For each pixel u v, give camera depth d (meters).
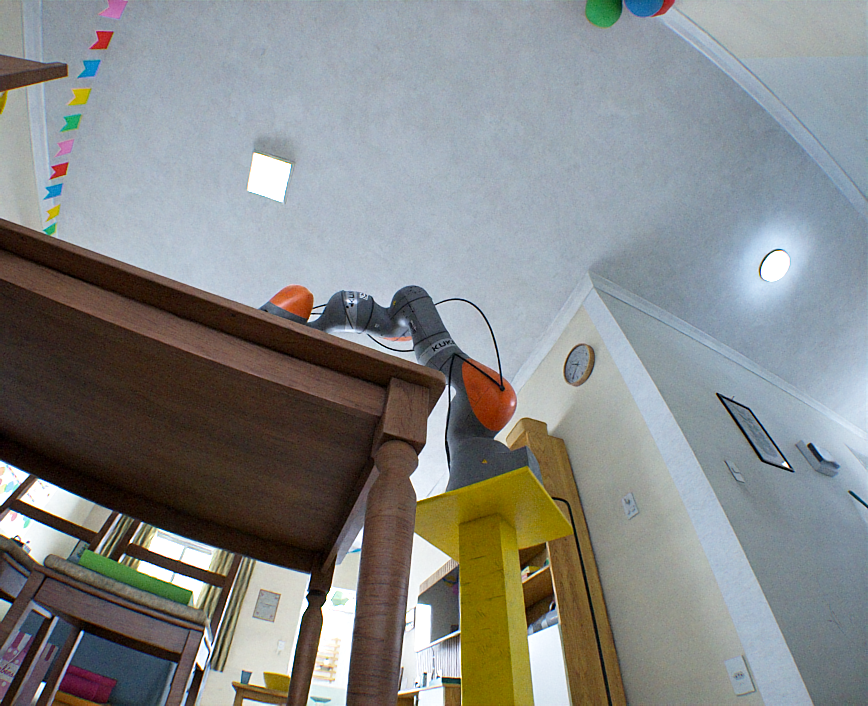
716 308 2.811
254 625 4.050
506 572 0.680
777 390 3.131
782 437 2.144
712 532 1.210
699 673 0.997
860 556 1.368
